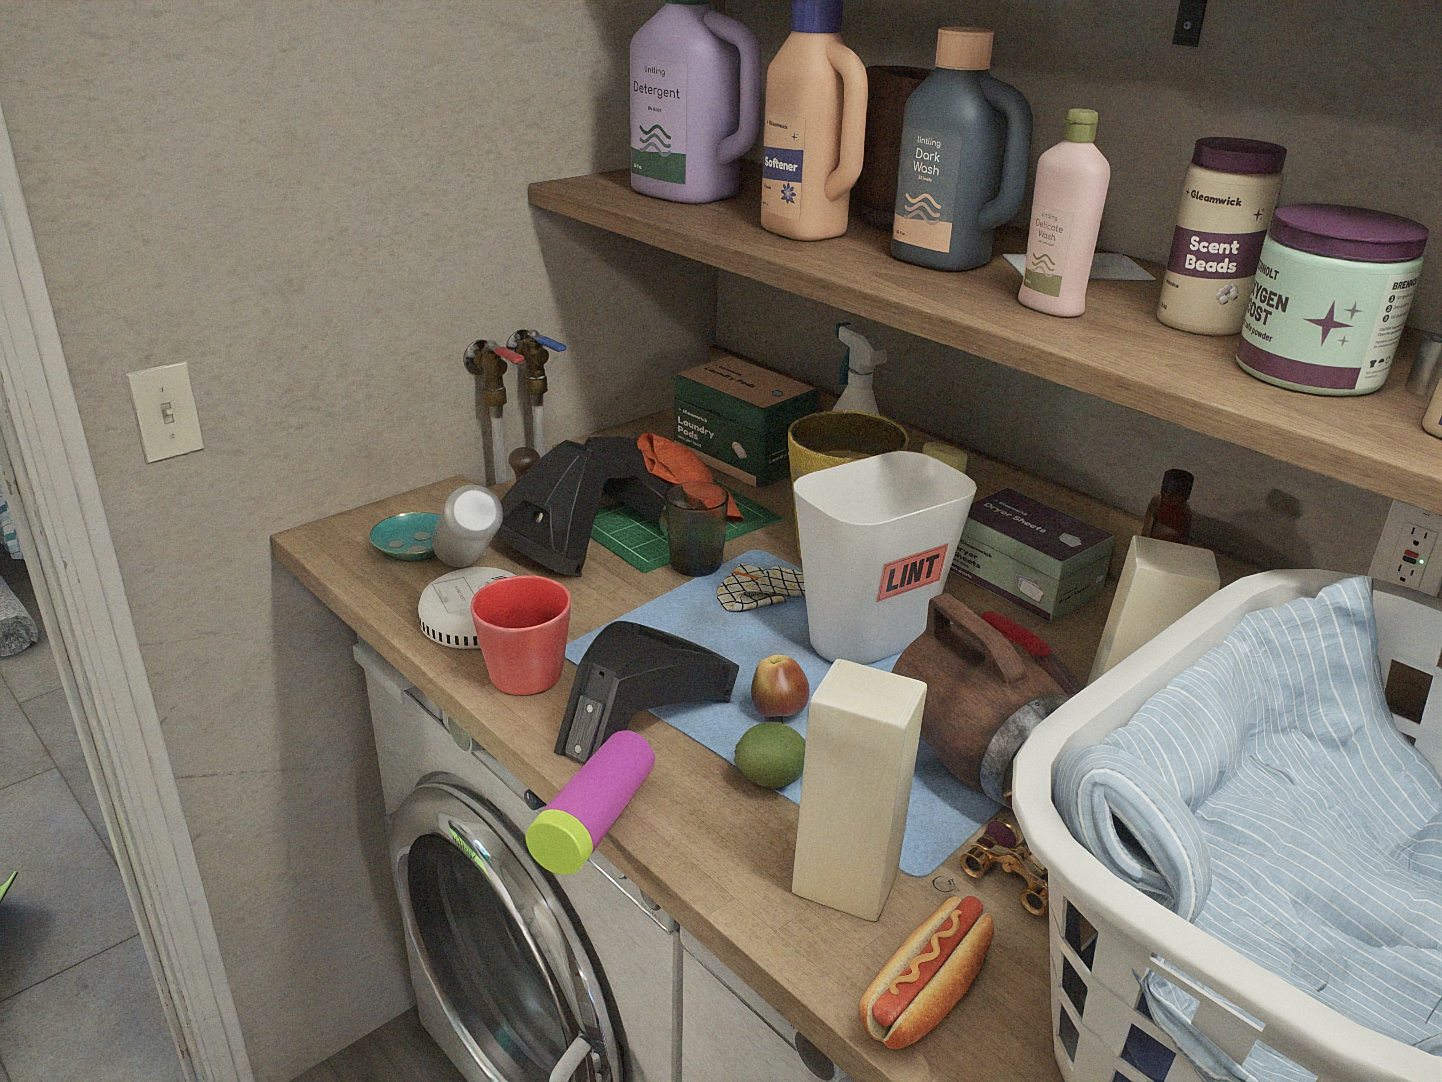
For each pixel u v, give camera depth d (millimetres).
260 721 1642
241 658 1583
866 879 970
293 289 1436
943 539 1257
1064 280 1132
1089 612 1428
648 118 1492
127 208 1273
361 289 1497
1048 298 1148
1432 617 960
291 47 1325
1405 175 1123
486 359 1620
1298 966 802
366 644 1576
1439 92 1080
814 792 951
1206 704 881
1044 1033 896
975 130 1199
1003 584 1440
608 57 1613
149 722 1509
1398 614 978
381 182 1460
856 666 953
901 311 1180
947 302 1183
